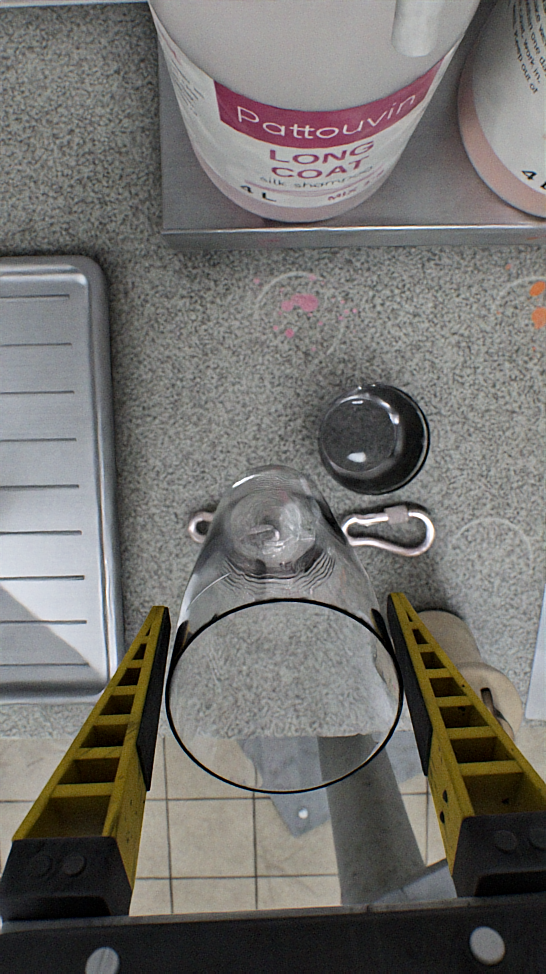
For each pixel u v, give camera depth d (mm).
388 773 1080
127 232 510
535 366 523
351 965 107
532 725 556
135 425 526
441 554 539
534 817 131
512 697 419
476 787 144
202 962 109
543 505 535
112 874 128
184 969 108
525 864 123
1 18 491
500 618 545
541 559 540
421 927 112
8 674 540
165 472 530
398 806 986
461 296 516
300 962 108
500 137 407
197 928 114
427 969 106
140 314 516
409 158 466
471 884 127
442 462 531
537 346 521
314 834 1529
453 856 141
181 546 537
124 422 526
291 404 525
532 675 549
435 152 466
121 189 506
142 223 509
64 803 143
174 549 537
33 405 516
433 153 466
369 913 115
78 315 508
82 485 523
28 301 507
